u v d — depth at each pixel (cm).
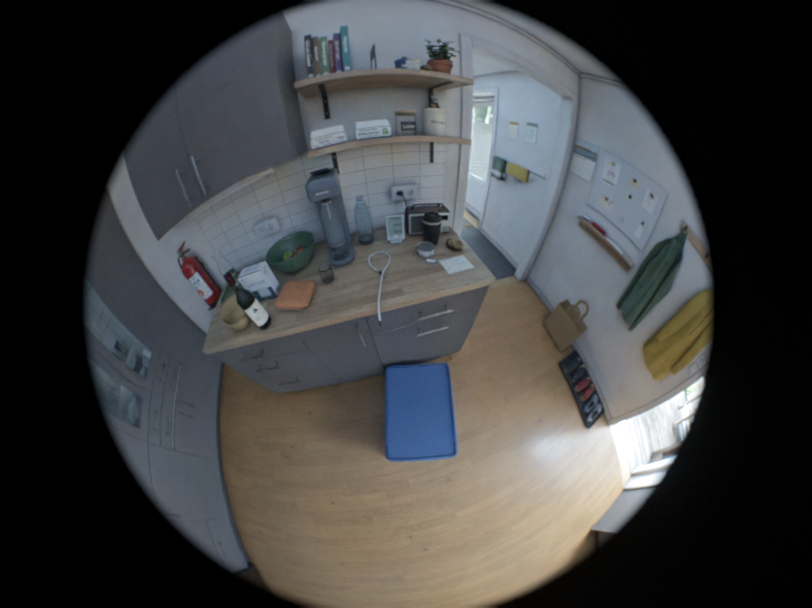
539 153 113.8
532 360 141.9
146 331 50.9
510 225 202.5
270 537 44.8
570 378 121.8
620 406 72.7
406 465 101.8
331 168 72.2
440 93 54.5
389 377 114.0
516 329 163.4
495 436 108.0
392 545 57.6
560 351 142.4
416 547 55.6
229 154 32.5
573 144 73.3
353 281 83.8
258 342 73.1
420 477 95.3
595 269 103.8
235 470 81.5
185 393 77.4
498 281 203.5
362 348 99.5
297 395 135.1
